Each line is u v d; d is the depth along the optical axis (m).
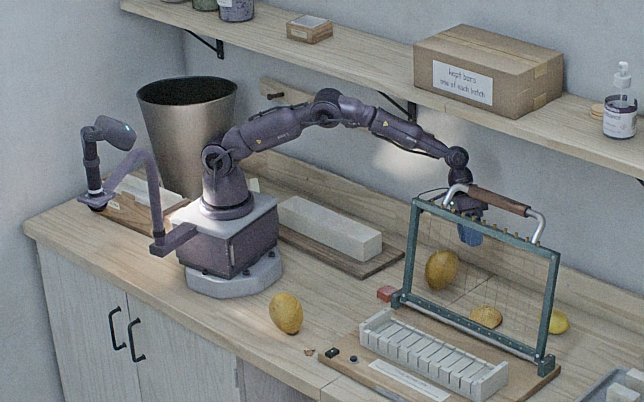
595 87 2.581
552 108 2.563
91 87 3.362
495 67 2.507
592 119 2.507
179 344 2.988
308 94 3.223
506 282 2.922
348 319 2.815
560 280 2.814
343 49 2.910
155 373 3.129
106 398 3.387
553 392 2.533
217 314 2.856
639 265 2.668
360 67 2.805
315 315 2.835
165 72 3.543
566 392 2.531
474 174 2.928
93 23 3.300
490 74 2.516
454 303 2.853
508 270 2.921
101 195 2.421
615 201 2.654
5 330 3.389
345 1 3.022
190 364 2.986
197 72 3.556
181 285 2.975
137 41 3.432
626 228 2.658
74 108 3.341
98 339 3.287
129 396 3.282
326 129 3.247
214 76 3.342
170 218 2.910
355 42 2.947
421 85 2.672
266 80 3.323
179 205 3.142
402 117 3.030
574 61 2.596
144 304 3.038
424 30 2.872
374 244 3.011
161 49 3.505
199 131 3.223
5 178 3.240
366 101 3.100
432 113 2.953
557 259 2.473
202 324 2.823
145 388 3.199
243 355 2.746
